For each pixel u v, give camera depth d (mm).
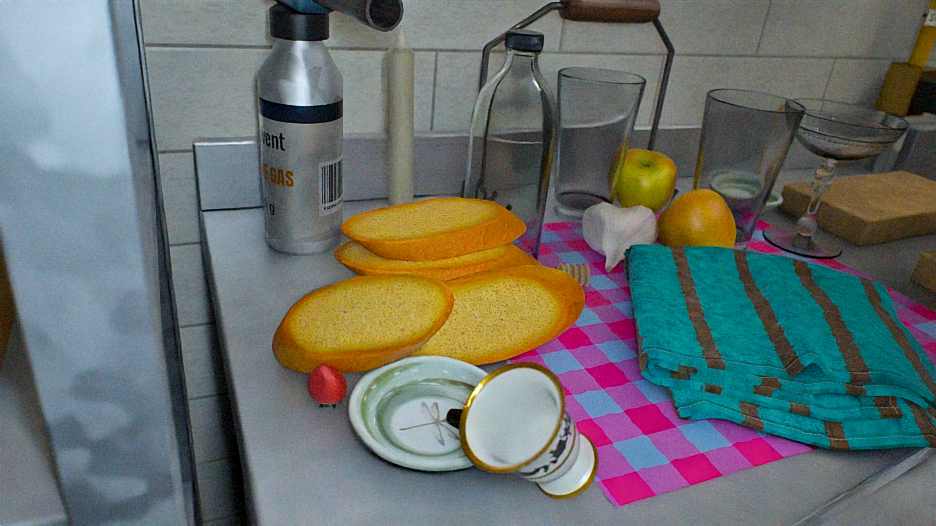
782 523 366
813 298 524
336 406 419
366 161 699
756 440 423
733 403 432
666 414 438
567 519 355
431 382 428
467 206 514
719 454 408
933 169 1054
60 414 210
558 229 693
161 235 633
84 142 179
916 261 707
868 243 728
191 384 778
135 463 229
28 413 276
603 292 579
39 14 162
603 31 783
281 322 452
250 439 387
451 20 706
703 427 429
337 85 546
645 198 715
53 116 173
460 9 704
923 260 645
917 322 583
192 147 638
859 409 426
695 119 897
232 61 640
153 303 215
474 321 453
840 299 524
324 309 434
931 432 411
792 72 927
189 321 742
